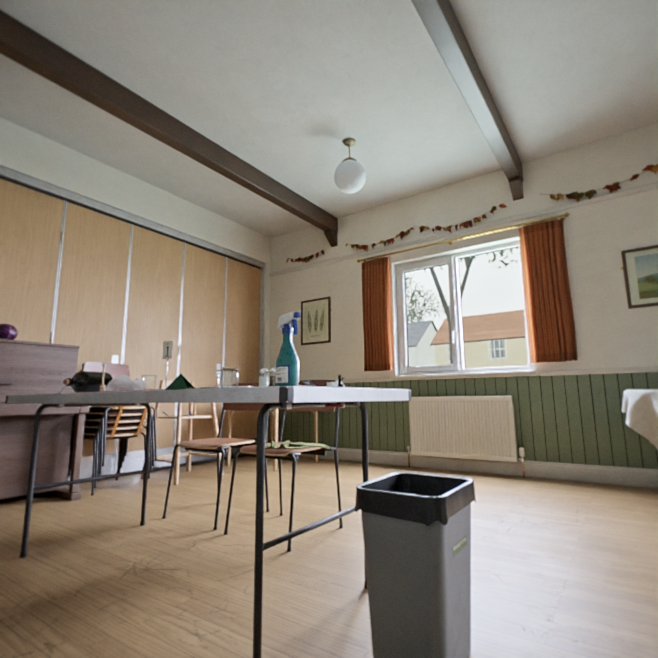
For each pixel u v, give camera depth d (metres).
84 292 3.881
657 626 1.304
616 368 3.499
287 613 1.406
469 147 3.907
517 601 1.473
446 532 1.071
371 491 1.142
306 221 5.019
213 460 4.894
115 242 4.175
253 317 5.661
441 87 3.149
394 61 2.901
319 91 3.177
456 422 4.115
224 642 1.241
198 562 1.855
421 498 1.061
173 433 4.492
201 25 2.608
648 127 3.616
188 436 4.257
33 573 1.754
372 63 2.917
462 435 4.071
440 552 1.048
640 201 3.578
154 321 4.440
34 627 1.334
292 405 1.321
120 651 1.201
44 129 3.589
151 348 4.380
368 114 3.440
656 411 2.556
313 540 2.130
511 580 1.642
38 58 2.629
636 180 3.615
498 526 2.331
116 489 3.406
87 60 2.867
